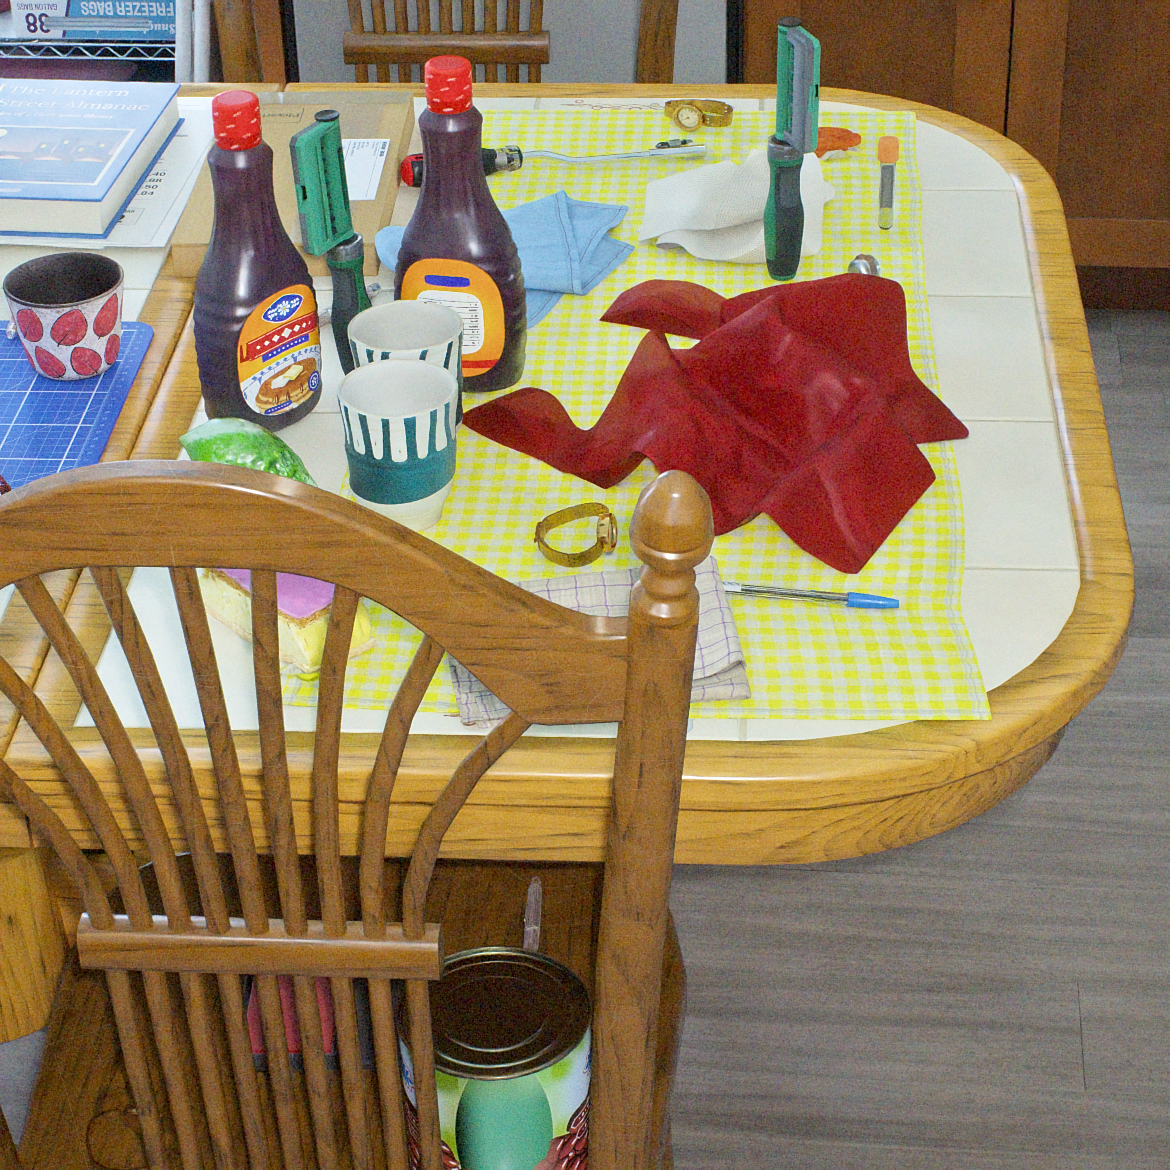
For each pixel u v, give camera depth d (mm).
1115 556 1765
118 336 2007
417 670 1313
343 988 1499
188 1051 1831
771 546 1784
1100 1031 2488
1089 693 1660
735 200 2201
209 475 1227
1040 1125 2387
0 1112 1609
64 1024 1857
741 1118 2404
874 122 2380
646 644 1286
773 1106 2416
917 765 1585
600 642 1292
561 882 1975
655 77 2606
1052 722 1634
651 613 1274
